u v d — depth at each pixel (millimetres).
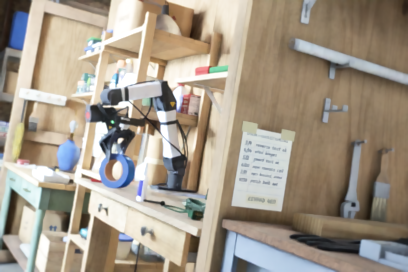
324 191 1264
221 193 1123
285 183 1203
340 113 1280
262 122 1168
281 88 1190
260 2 1155
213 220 1132
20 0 5745
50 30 4027
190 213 1355
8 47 5311
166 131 2117
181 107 2532
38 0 3936
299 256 890
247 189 1153
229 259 1092
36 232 2771
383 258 842
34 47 3934
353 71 1297
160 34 2347
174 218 1306
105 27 4196
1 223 3768
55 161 4079
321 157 1255
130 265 2319
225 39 2446
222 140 1156
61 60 4075
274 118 1184
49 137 4011
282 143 1195
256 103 1158
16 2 5725
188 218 1353
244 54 1139
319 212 1258
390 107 1364
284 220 1207
